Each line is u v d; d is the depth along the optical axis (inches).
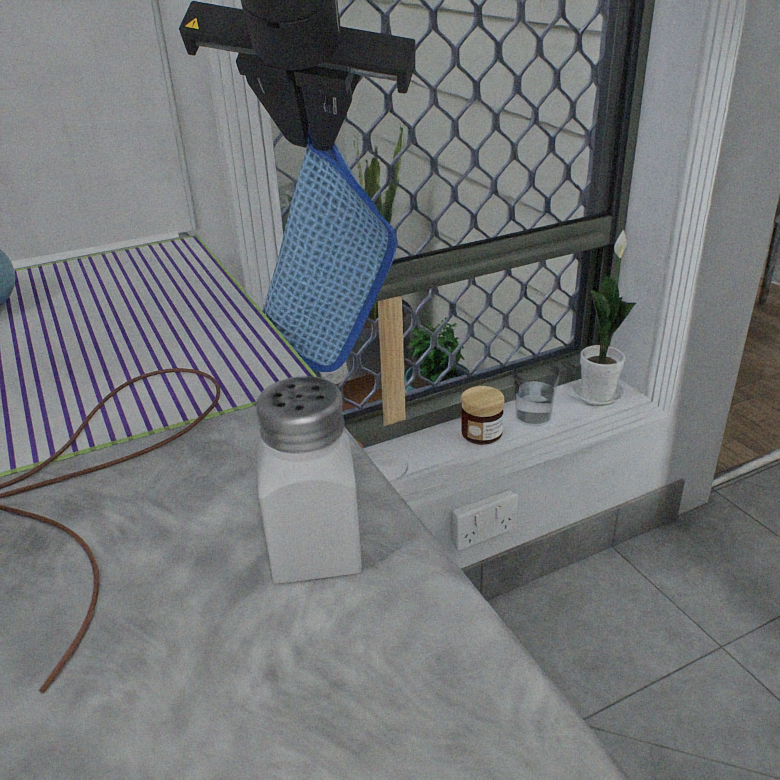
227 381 21.84
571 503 54.13
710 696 47.13
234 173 31.96
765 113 45.23
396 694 12.90
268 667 13.45
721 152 45.05
